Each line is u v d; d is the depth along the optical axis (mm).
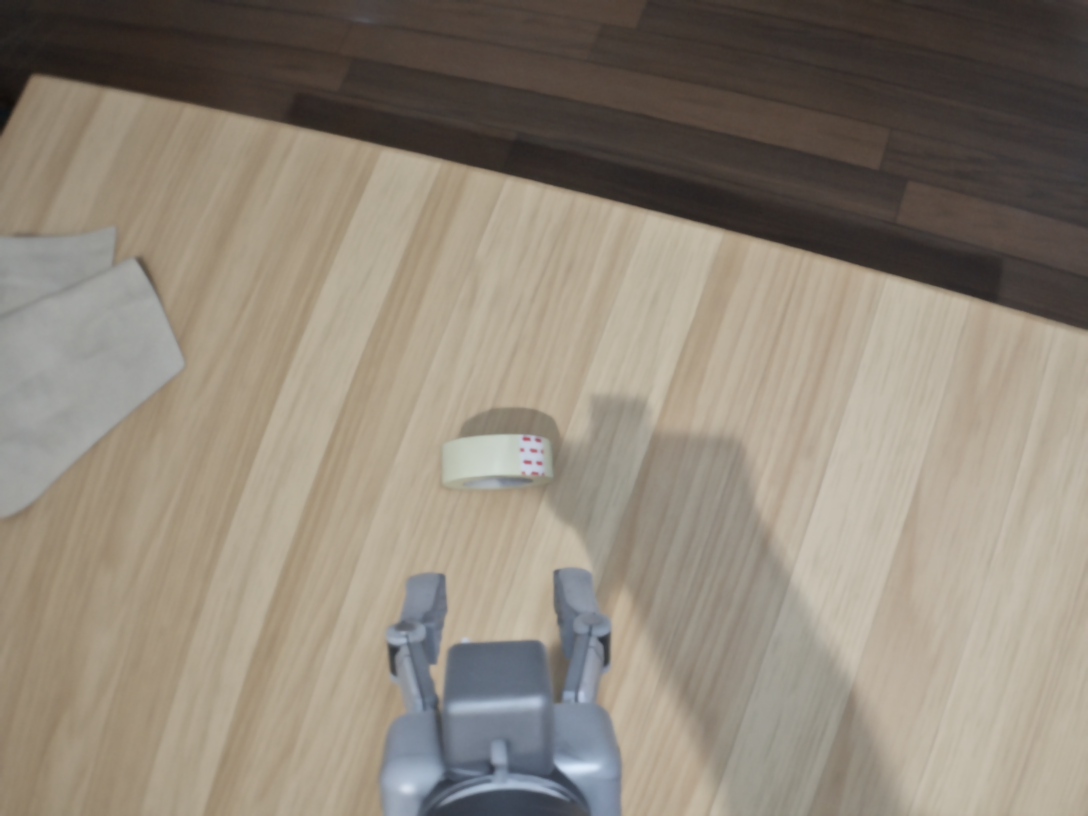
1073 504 398
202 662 455
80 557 484
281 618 452
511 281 471
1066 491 400
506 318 466
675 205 1405
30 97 581
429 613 258
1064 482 401
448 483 407
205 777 440
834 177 1370
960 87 1368
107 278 508
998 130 1342
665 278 456
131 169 541
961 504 407
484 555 440
